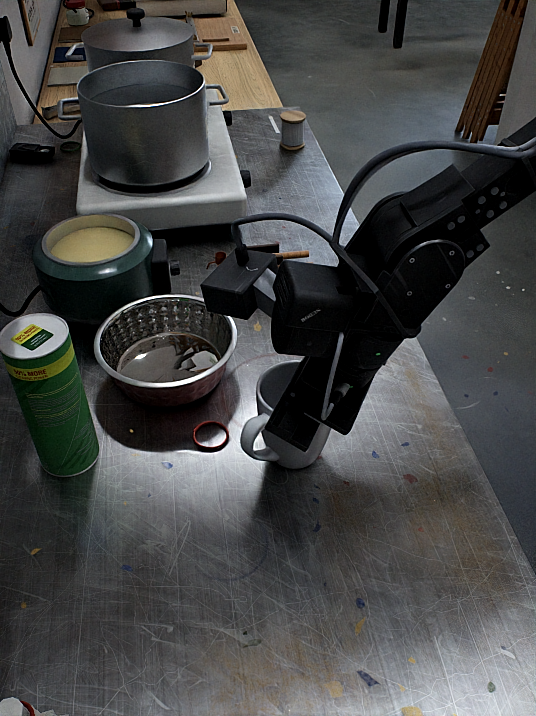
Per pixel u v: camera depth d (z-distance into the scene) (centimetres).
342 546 66.6
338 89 382.7
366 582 63.7
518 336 222.1
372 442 76.6
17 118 146.1
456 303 235.3
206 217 106.6
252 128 139.6
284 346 54.7
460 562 65.3
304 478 72.8
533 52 265.1
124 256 87.7
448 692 56.2
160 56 113.9
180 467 73.9
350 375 59.5
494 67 294.7
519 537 165.6
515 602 62.2
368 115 355.5
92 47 113.8
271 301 60.3
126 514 69.4
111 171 102.8
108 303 88.5
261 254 62.9
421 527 68.2
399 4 417.3
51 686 56.6
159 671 57.6
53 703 55.6
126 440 76.8
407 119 351.8
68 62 192.4
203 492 71.5
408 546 66.6
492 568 64.8
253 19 482.4
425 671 57.5
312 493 71.4
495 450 186.1
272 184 121.7
